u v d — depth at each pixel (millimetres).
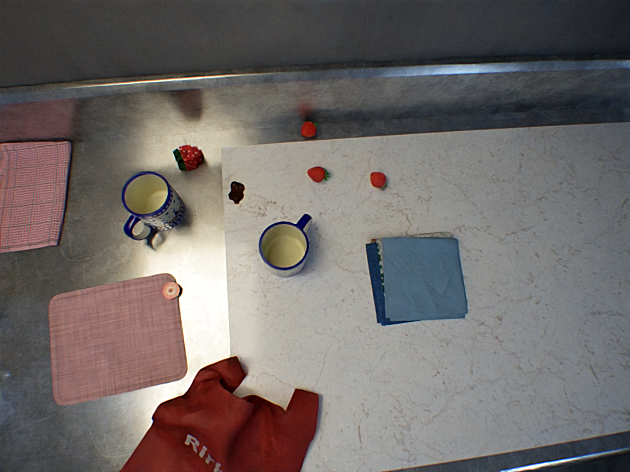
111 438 645
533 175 821
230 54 636
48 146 769
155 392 670
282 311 717
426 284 727
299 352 698
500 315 734
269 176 792
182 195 773
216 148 806
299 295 727
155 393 669
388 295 718
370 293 734
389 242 744
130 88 658
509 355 714
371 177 775
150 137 806
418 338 715
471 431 674
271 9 555
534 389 698
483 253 767
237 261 740
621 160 844
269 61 663
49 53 583
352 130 833
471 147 833
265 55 647
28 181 755
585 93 811
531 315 737
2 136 739
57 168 765
